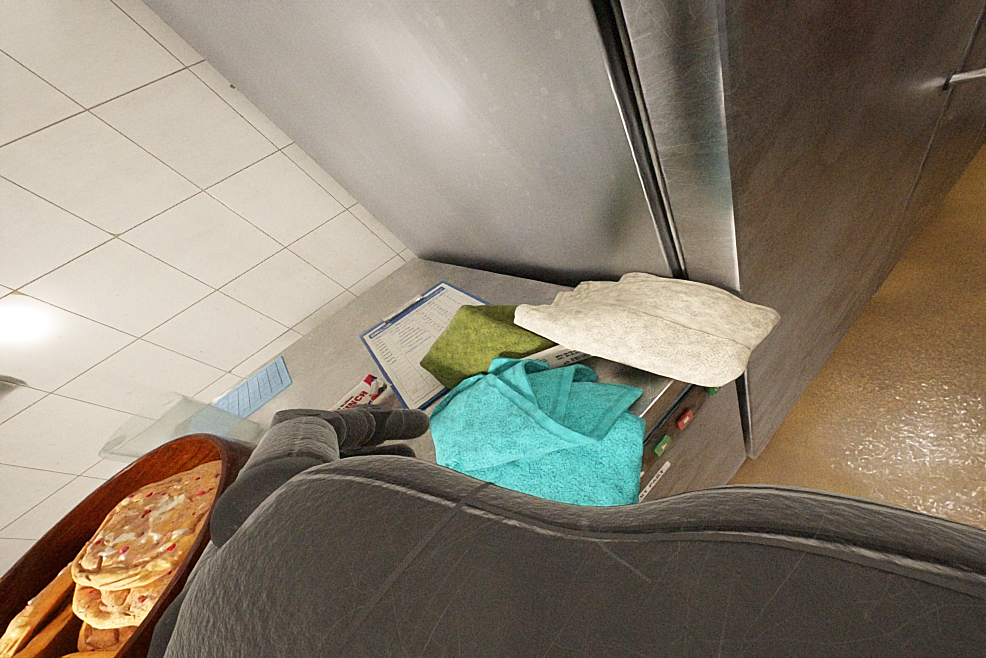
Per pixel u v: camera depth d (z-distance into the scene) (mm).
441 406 370
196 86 650
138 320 725
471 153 387
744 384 497
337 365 625
